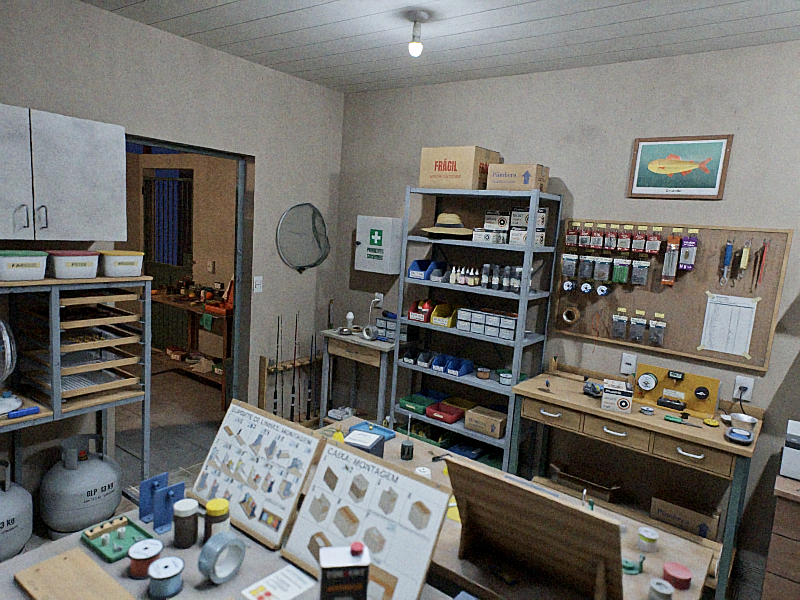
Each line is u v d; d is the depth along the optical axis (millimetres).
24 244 2752
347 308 4500
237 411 1823
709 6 2305
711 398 2777
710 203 2879
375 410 4399
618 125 3121
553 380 3227
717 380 2755
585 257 3199
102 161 2695
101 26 2889
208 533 1519
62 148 2552
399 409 3727
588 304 3275
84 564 1403
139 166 6278
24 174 2450
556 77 3313
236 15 2789
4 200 2407
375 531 1399
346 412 4238
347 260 4459
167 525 1610
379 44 3060
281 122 3890
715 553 2683
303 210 4175
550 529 1282
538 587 1367
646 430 2650
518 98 3467
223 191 5383
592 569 1271
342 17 2693
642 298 3091
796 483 2355
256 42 3206
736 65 2774
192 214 5732
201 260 5699
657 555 1546
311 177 4192
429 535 1323
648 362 3119
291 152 4001
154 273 6304
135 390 2842
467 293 3798
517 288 3177
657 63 2982
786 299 2720
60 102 2788
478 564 1437
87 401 2649
